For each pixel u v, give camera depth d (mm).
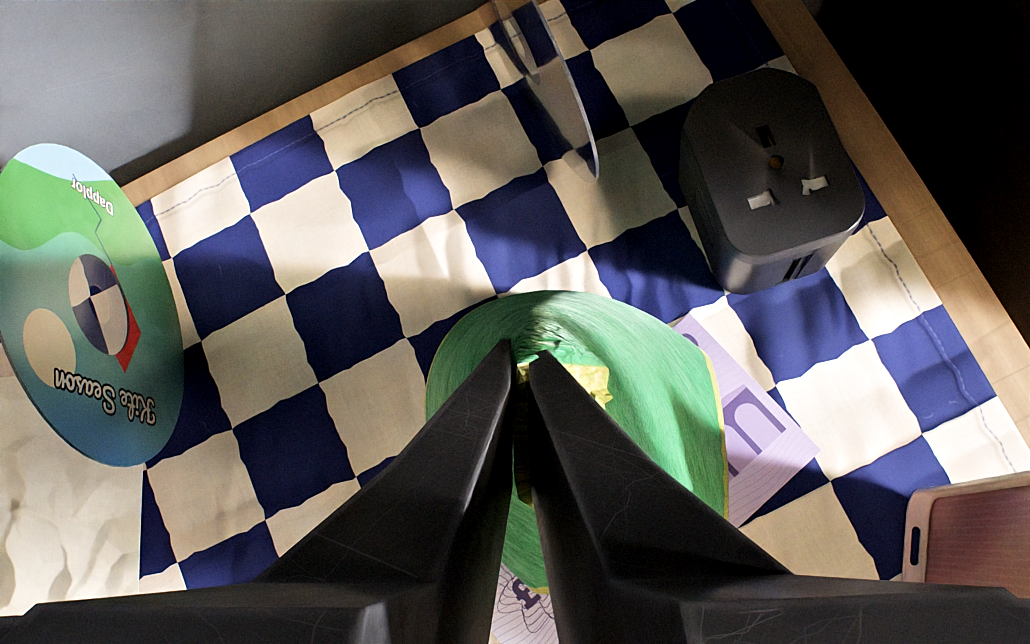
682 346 298
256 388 349
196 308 361
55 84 333
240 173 374
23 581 338
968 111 459
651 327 284
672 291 339
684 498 84
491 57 375
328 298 355
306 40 380
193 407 350
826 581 64
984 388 316
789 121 296
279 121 380
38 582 337
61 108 347
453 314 345
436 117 370
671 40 367
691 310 336
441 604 74
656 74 364
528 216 354
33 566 339
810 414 321
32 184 273
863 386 322
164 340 341
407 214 358
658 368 218
